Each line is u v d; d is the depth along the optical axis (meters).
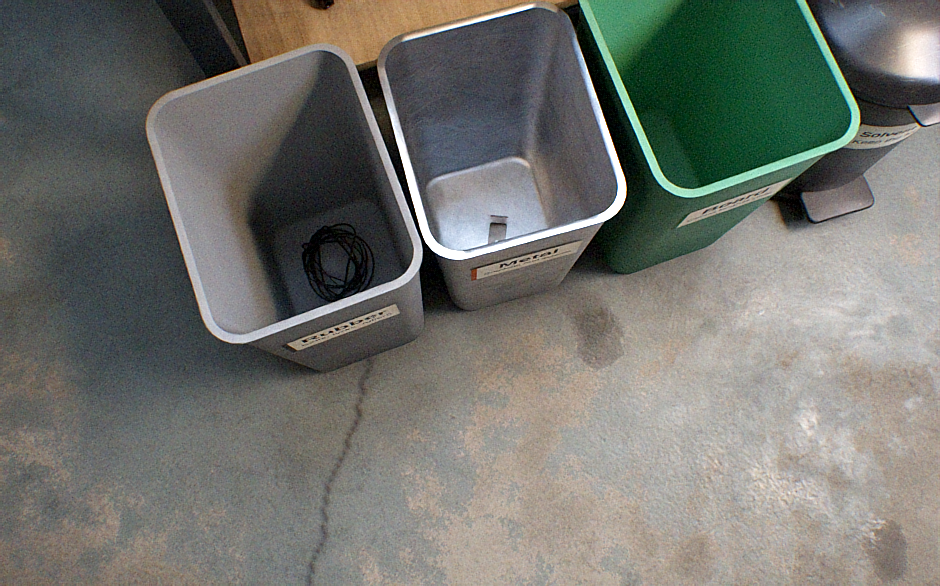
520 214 1.191
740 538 1.092
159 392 1.144
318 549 1.095
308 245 1.137
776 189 0.915
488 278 0.958
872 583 1.078
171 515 1.106
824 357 1.145
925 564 1.082
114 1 1.282
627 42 1.003
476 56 0.921
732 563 1.085
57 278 1.182
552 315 1.162
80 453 1.126
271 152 0.977
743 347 1.149
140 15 1.276
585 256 1.181
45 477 1.119
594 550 1.091
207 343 1.159
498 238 1.182
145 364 1.153
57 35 1.269
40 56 1.262
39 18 1.276
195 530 1.102
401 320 0.962
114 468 1.121
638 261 1.088
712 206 0.878
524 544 1.093
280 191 1.081
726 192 0.835
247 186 1.034
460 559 1.090
